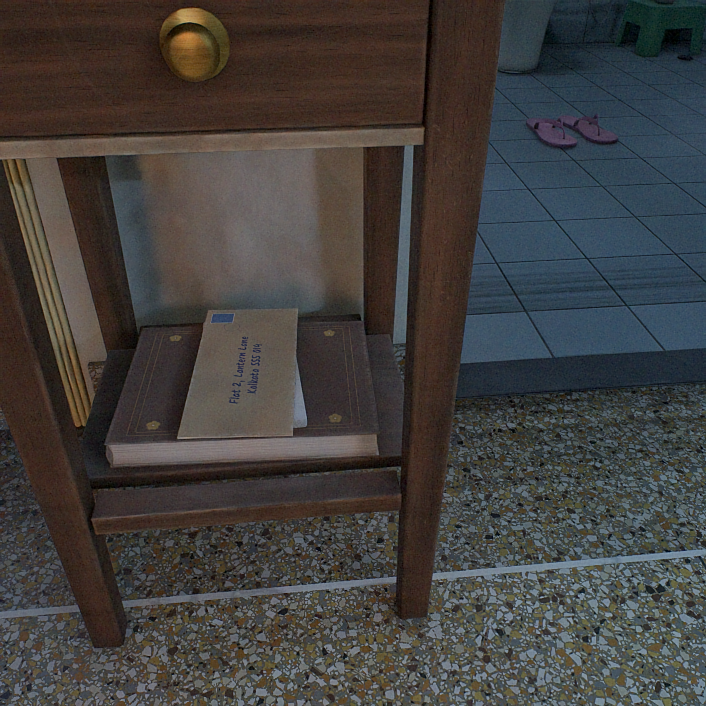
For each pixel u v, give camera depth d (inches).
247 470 27.70
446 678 28.72
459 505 36.50
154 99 17.32
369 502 26.42
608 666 29.14
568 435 41.00
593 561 33.55
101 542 27.29
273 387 28.85
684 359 46.95
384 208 32.30
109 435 27.24
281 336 31.99
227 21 16.50
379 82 17.66
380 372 32.78
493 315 52.01
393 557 33.75
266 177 34.42
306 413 28.34
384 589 32.26
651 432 41.22
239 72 17.17
